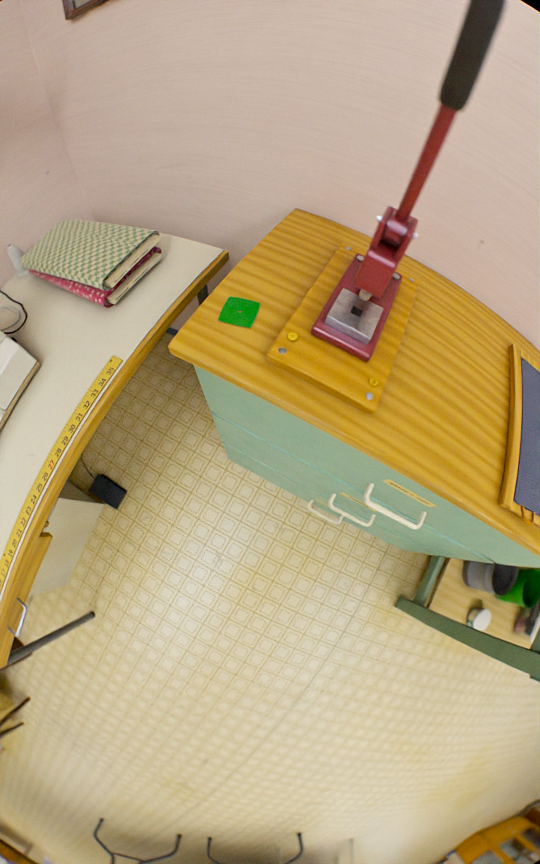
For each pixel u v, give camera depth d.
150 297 0.531
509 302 0.391
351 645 0.993
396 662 0.963
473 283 0.416
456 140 0.200
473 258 0.371
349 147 0.306
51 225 0.598
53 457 0.432
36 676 0.835
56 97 0.238
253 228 0.581
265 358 0.363
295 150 0.352
